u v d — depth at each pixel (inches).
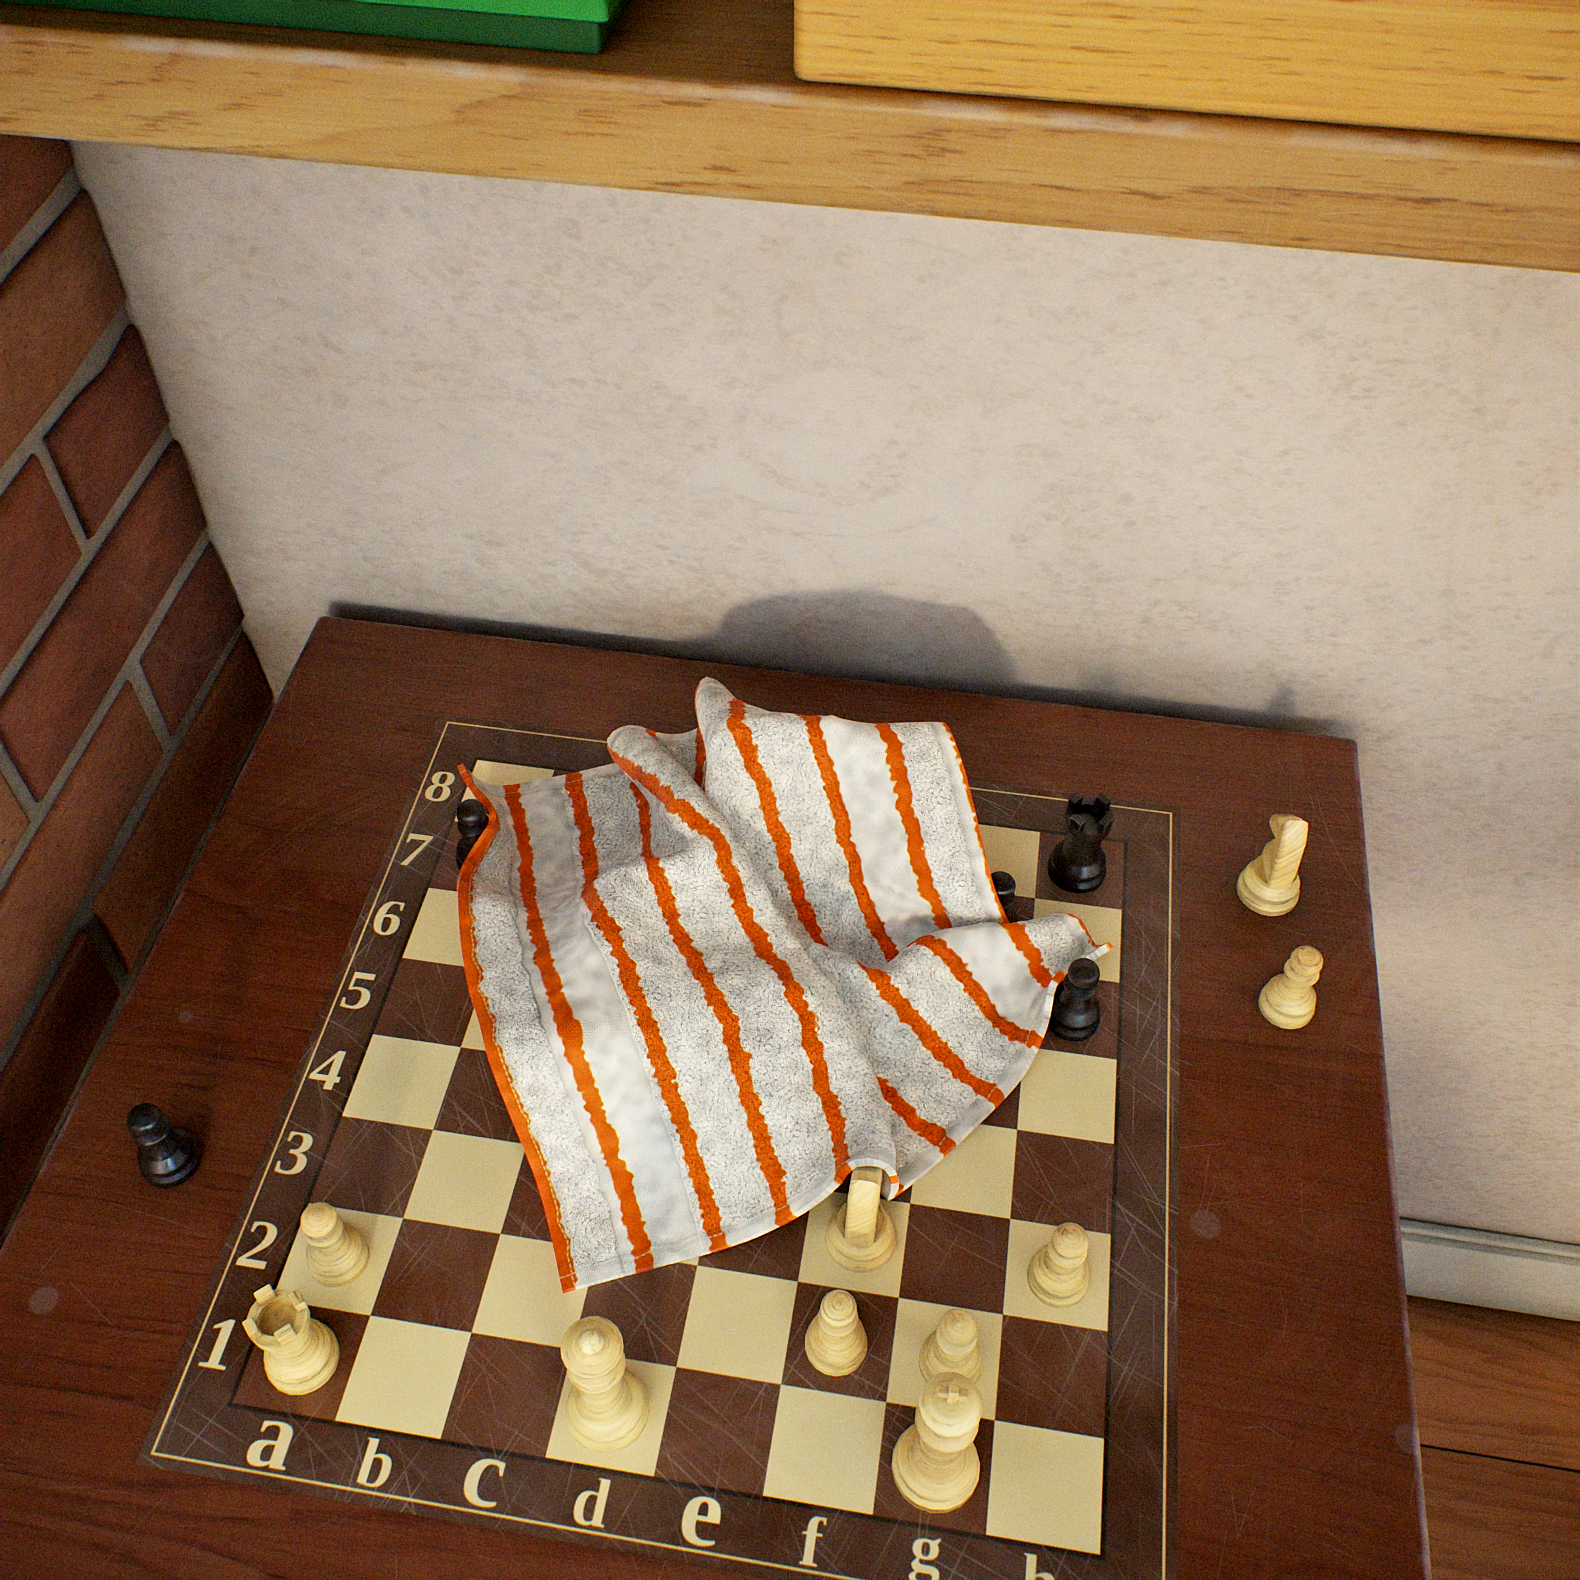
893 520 33.74
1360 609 33.49
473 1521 24.83
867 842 30.84
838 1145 27.26
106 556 32.91
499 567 36.76
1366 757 36.83
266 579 38.39
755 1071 27.69
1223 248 27.79
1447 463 30.39
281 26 18.09
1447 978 42.75
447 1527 24.79
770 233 29.03
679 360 31.50
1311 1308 27.02
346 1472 25.30
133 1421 25.82
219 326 32.75
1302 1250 27.69
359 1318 26.91
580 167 18.25
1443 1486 52.16
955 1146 28.80
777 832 31.32
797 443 32.59
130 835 35.71
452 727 35.55
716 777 31.18
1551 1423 53.46
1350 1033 30.49
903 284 29.38
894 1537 24.68
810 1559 24.48
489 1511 24.93
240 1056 30.17
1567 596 32.34
